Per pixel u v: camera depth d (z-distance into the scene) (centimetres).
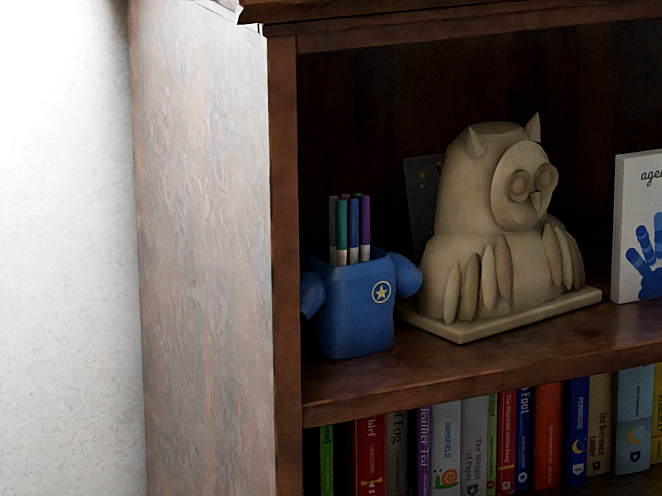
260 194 163.6
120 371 202.7
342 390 172.2
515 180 182.4
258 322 168.2
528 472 209.2
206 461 186.4
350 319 178.1
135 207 198.4
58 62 190.7
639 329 186.2
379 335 180.4
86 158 194.7
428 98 206.3
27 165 192.3
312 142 202.0
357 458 198.6
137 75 190.0
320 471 197.7
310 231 204.8
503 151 184.2
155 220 190.9
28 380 198.7
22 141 191.4
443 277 184.1
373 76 202.9
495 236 185.1
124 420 204.5
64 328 198.8
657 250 192.9
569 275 190.0
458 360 178.8
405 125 206.0
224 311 175.9
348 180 205.0
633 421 211.6
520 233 186.3
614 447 212.4
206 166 175.1
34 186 193.2
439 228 186.5
